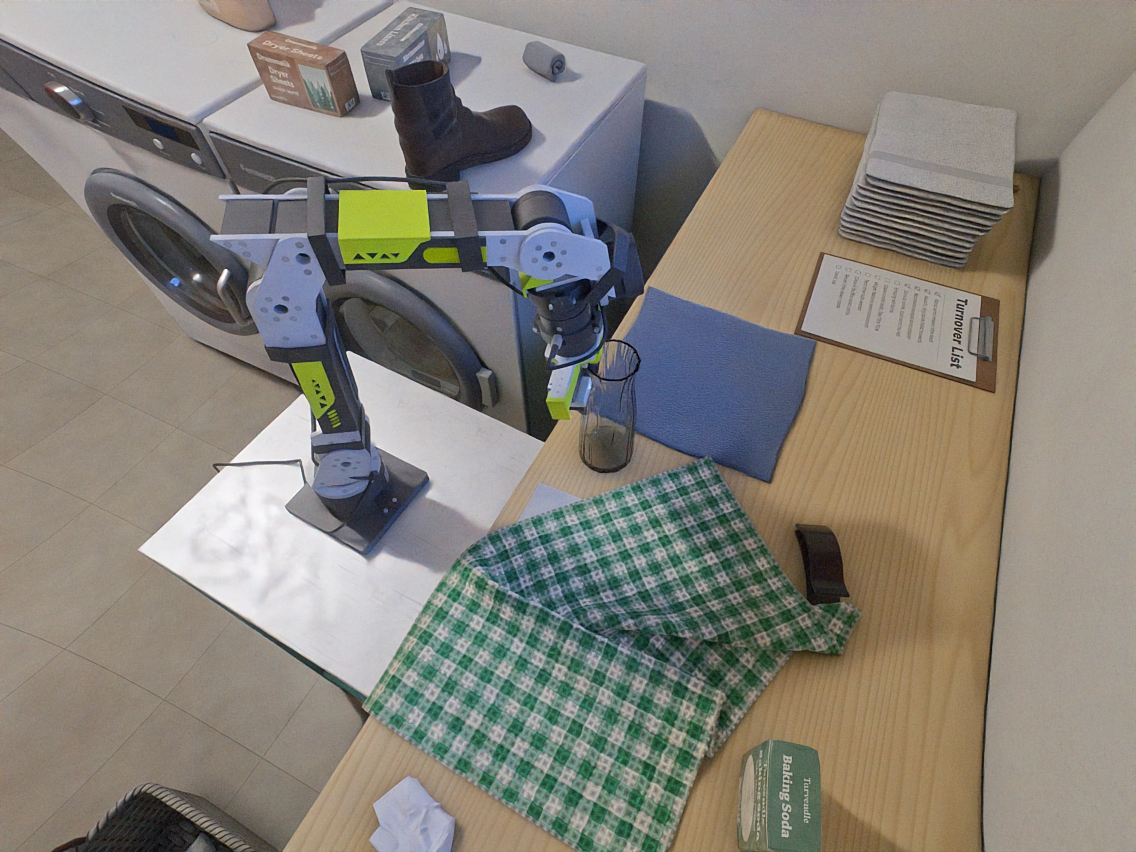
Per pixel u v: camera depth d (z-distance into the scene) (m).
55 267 2.360
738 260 1.129
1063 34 1.155
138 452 1.911
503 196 0.569
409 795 0.619
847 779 0.653
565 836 0.614
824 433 0.909
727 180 1.271
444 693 0.686
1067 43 1.161
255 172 1.255
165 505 1.811
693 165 1.631
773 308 1.059
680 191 1.706
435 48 1.306
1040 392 0.891
